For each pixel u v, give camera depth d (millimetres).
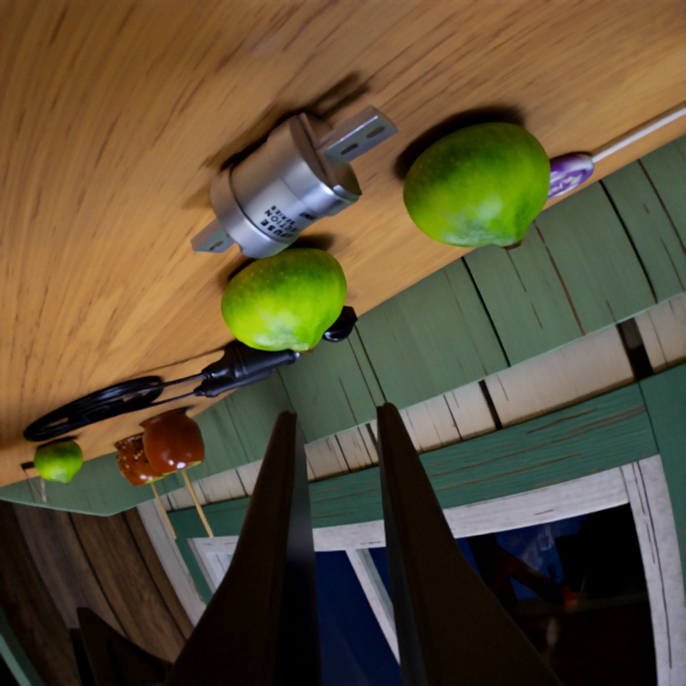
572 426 337
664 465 287
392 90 117
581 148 207
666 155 238
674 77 139
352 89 111
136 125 90
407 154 161
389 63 103
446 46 102
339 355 474
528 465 368
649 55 119
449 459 420
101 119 82
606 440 318
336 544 577
